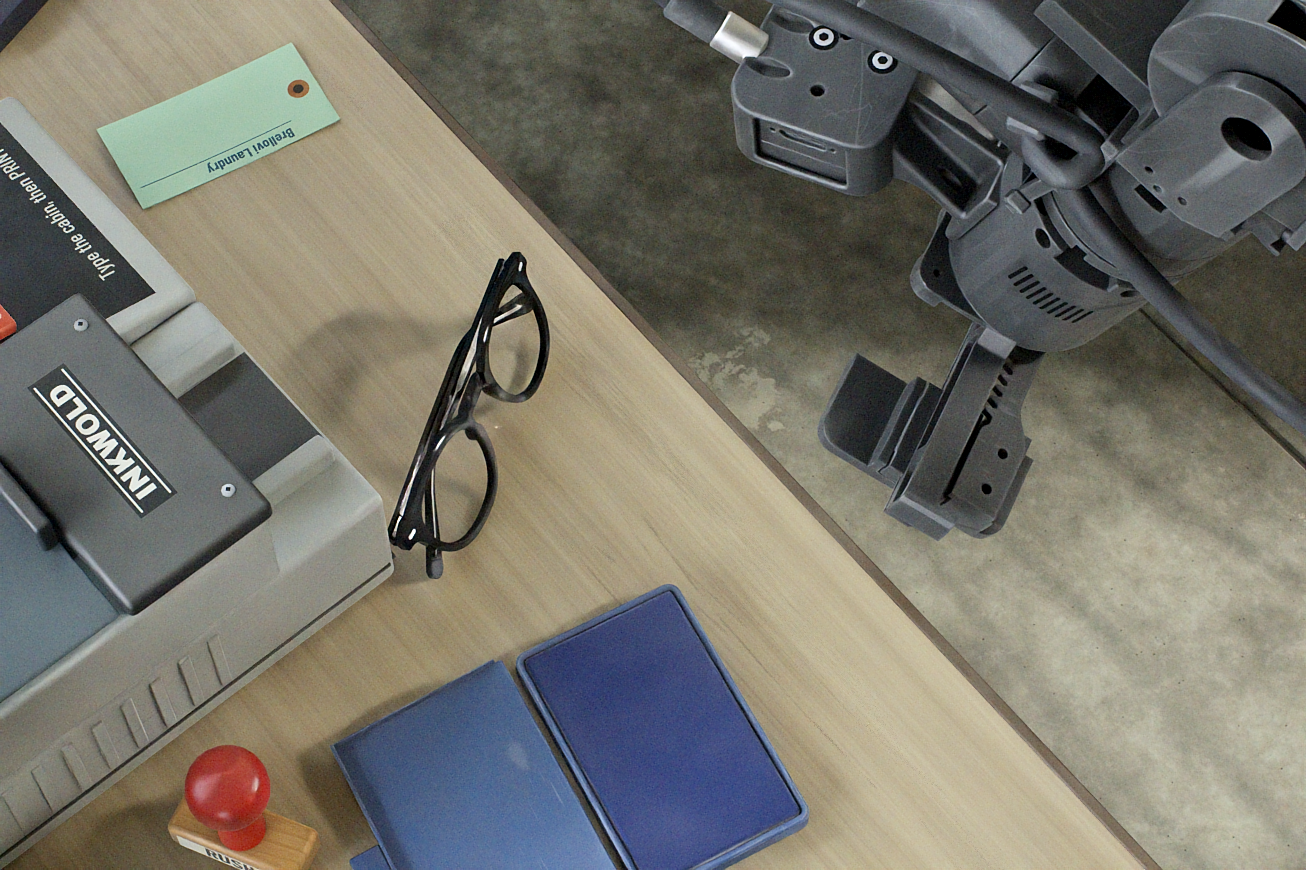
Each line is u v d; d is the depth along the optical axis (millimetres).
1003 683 2031
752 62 718
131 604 909
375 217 1131
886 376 755
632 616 1029
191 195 1136
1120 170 654
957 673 1032
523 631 1039
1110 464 2124
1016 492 758
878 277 2207
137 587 911
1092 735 2011
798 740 1018
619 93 2294
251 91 1161
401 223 1130
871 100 708
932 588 2069
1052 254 696
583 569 1052
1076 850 998
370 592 1046
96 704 941
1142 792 1989
